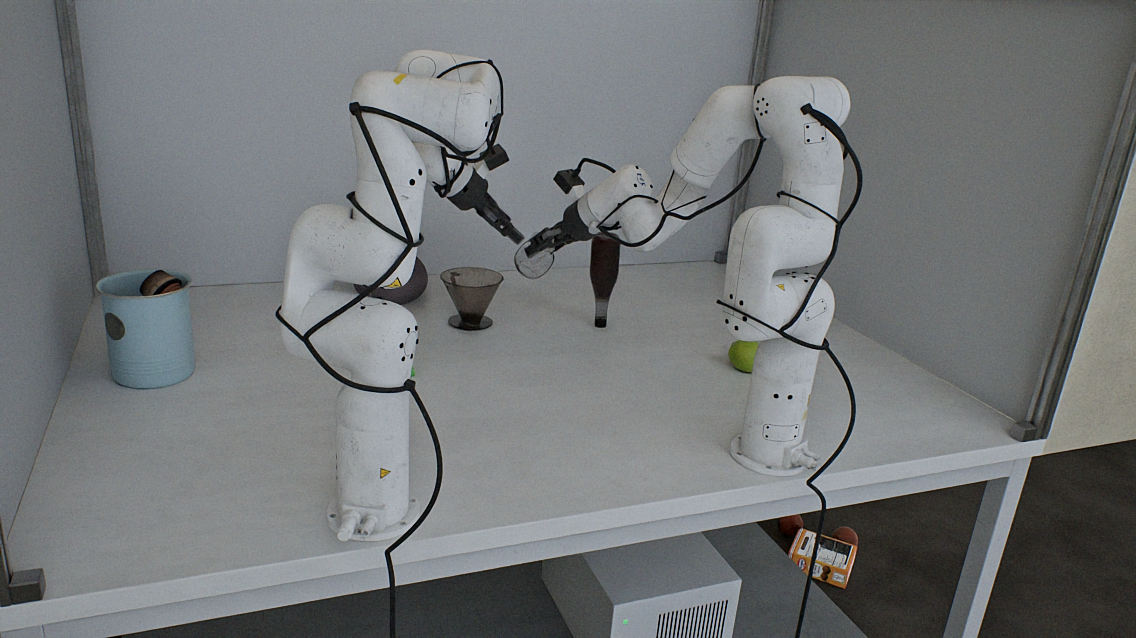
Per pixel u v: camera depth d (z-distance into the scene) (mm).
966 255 1674
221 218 1925
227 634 1870
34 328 1296
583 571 1847
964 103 1655
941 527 2888
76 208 1721
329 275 1064
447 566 1172
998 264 1605
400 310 1058
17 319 1200
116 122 1782
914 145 1782
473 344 1754
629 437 1431
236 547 1088
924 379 1747
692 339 1865
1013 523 2942
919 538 2818
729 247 1259
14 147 1252
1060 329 1466
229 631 1879
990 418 1597
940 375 1757
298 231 1050
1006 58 1559
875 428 1525
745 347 1688
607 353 1759
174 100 1806
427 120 1065
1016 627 2436
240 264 1976
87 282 1788
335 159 1968
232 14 1788
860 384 1701
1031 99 1517
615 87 2150
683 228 2370
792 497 1366
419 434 1392
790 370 1297
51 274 1443
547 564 2072
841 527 2704
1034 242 1530
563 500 1241
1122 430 3551
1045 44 1484
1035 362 1545
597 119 2163
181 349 1487
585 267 2299
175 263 1924
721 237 2426
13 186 1230
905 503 3014
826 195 1218
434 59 1162
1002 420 1592
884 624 2408
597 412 1508
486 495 1239
